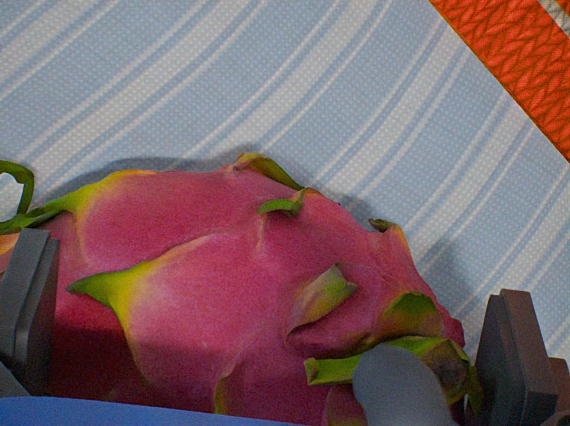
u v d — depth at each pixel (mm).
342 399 278
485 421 280
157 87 357
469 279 380
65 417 222
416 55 368
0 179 353
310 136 366
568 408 269
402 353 132
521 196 379
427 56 369
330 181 369
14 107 351
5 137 352
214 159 362
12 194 354
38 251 278
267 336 282
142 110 357
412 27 367
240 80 361
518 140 377
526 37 369
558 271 384
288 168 366
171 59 357
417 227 375
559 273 384
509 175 378
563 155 378
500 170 377
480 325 382
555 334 386
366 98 367
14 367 257
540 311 385
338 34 364
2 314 256
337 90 366
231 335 285
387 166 371
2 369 245
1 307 258
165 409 229
